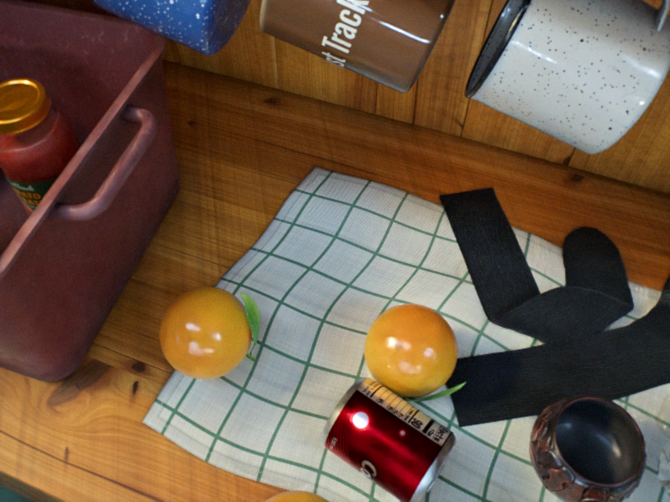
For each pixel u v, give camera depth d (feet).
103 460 1.674
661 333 1.883
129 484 1.638
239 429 1.722
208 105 2.492
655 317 1.895
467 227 2.120
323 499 1.438
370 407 1.536
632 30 0.949
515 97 1.028
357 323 1.920
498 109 1.096
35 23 1.878
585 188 2.246
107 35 1.832
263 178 2.266
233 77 2.582
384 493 1.626
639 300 1.967
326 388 1.797
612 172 2.247
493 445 1.700
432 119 2.368
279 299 1.969
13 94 1.740
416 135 2.397
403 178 2.269
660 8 0.955
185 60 2.604
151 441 1.706
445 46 2.090
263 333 1.899
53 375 1.749
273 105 2.492
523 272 2.017
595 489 1.452
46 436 1.710
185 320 1.628
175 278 2.016
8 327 1.445
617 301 1.916
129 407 1.762
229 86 2.559
